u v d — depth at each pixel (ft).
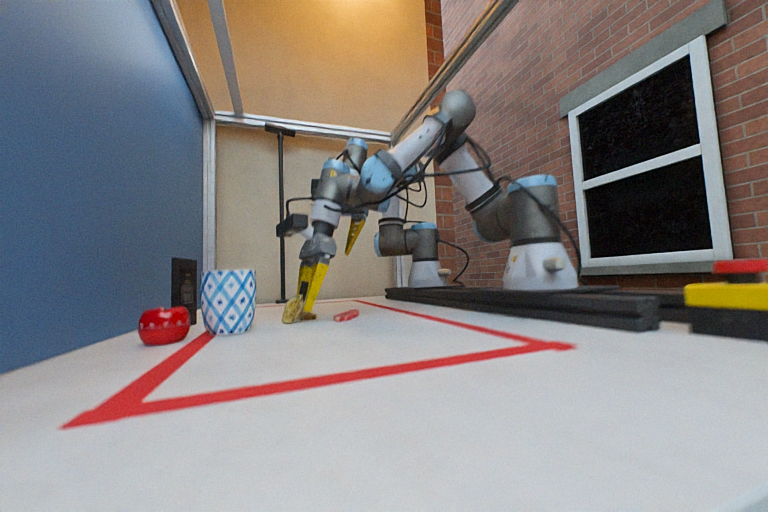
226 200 4.113
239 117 4.041
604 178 7.014
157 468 0.433
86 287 1.436
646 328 1.185
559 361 0.861
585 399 0.600
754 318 0.978
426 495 0.356
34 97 1.142
